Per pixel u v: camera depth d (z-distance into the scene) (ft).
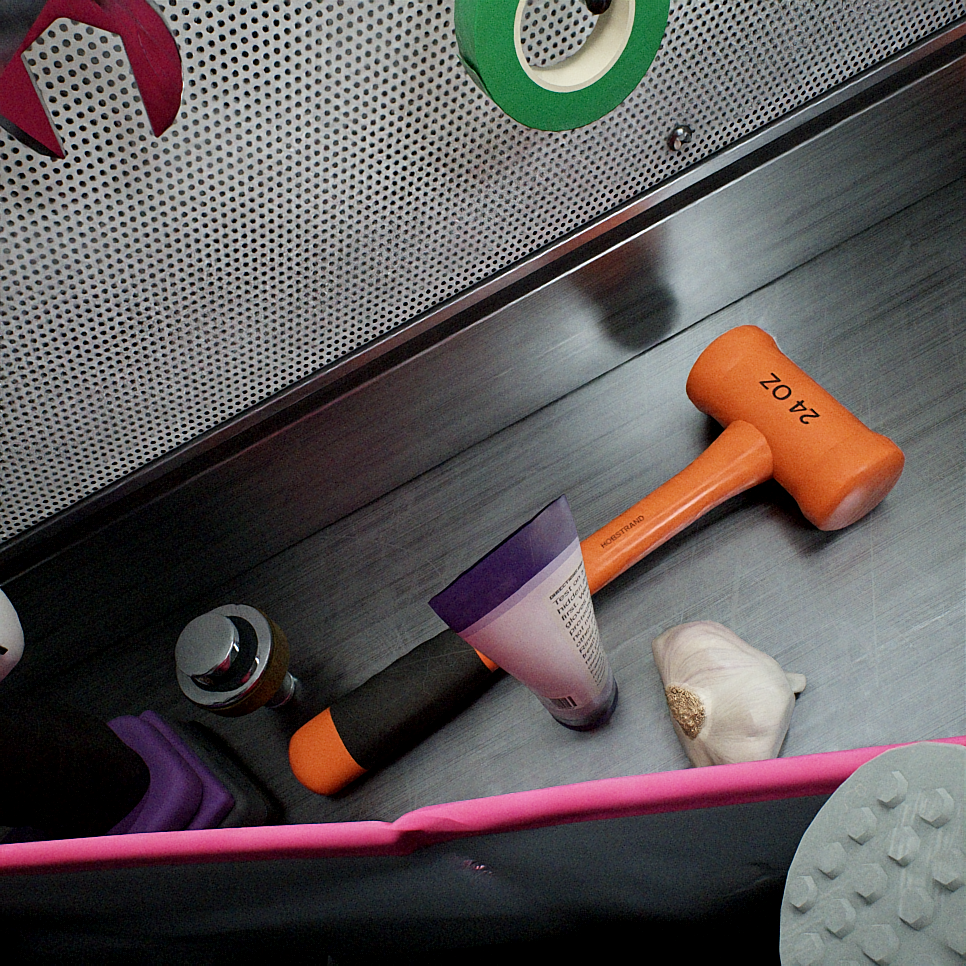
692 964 1.084
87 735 1.077
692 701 1.141
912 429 1.411
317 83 1.034
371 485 1.587
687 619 1.353
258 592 1.594
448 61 1.026
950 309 1.503
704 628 1.167
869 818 0.235
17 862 0.445
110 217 1.061
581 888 0.566
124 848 0.431
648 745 1.273
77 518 1.316
